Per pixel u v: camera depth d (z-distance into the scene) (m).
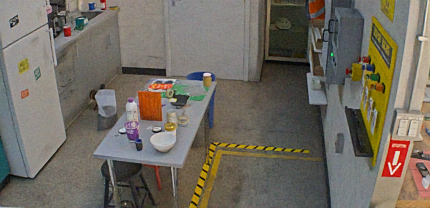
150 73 5.277
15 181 3.178
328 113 3.505
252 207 2.981
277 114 4.310
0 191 3.030
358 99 2.191
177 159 2.254
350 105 2.435
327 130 3.482
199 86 3.112
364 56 1.902
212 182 3.261
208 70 5.132
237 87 4.933
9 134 2.998
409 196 1.665
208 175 3.348
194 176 3.335
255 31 4.802
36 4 3.019
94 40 4.393
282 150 3.679
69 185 3.177
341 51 2.211
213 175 3.347
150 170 3.404
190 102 2.894
